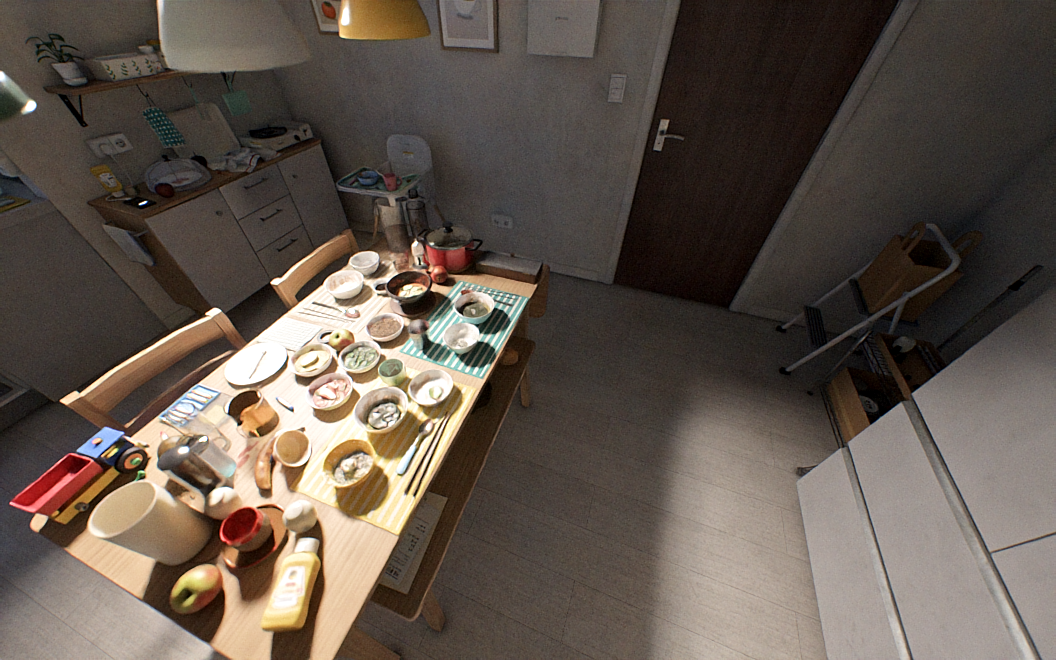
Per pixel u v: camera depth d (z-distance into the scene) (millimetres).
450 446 946
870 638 998
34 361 1807
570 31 1719
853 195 1809
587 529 1477
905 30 1413
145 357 1058
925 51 1429
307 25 2221
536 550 1422
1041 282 1356
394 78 2243
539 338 2257
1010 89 1415
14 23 1501
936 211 1735
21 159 1604
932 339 1749
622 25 1701
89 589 1331
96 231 1883
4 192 1759
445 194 2665
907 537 970
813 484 1402
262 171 2216
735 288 2345
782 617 1274
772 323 2356
